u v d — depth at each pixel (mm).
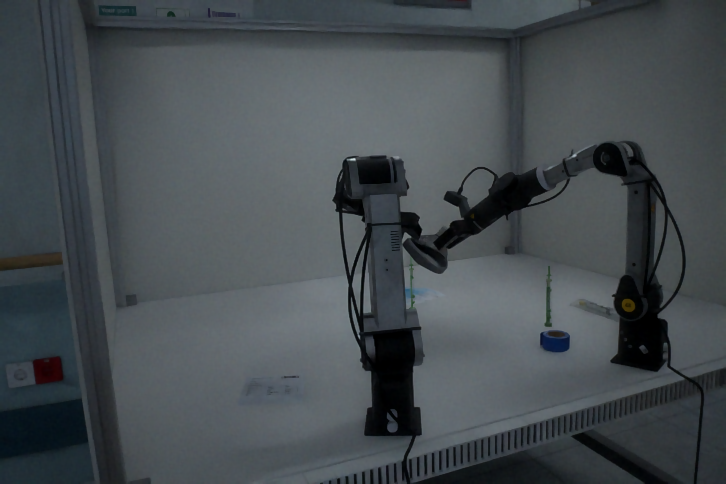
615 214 1763
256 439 897
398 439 879
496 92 2116
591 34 1773
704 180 1468
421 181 2049
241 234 1834
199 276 1802
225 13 1907
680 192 1539
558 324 1374
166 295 1771
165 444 890
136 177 1692
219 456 850
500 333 1332
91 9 1379
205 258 1801
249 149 1806
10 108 1738
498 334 1326
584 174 1869
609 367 1107
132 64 1644
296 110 1845
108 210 1647
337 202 1203
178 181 1739
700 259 1502
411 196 2043
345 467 814
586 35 1793
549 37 1950
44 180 1801
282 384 1100
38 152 1784
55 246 1840
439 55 2008
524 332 1330
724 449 2142
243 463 829
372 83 1929
